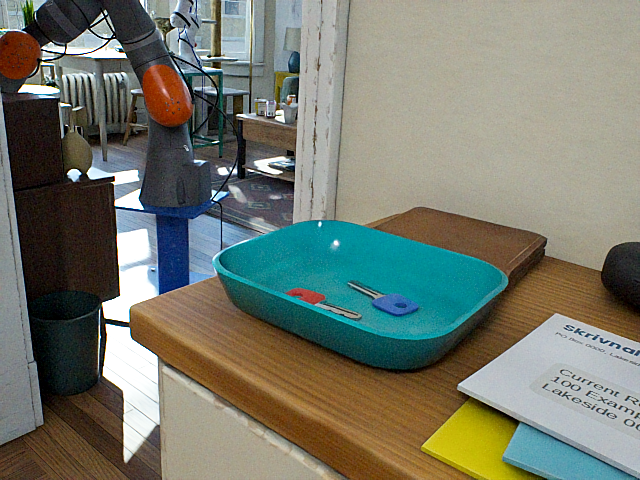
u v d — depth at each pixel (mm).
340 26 533
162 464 393
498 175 482
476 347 327
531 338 314
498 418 266
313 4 534
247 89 5827
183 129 2226
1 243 1447
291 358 306
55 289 1899
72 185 1844
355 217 588
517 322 358
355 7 534
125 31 1988
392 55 520
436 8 484
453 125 498
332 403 273
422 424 262
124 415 1731
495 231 458
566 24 423
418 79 509
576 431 242
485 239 439
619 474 224
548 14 430
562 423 246
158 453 1592
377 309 355
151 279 2573
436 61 495
